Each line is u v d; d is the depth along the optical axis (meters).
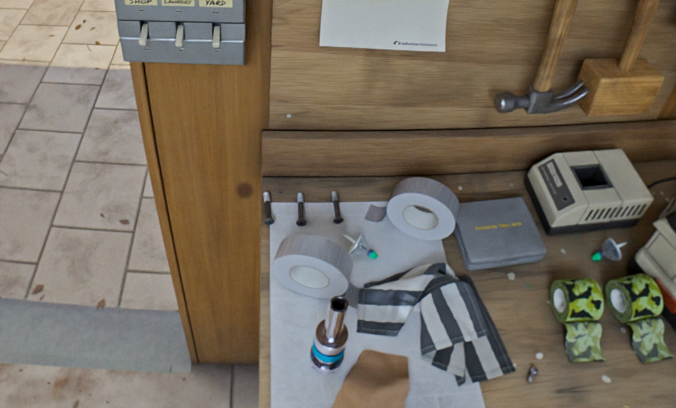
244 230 0.969
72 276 1.514
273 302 0.651
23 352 1.292
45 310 1.403
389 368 0.570
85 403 1.206
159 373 1.292
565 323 0.609
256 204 0.926
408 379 0.542
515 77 0.776
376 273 0.695
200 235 0.974
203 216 0.941
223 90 0.777
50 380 1.244
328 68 0.749
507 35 0.733
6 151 1.921
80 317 1.400
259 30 0.723
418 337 0.615
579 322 0.609
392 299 0.645
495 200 0.778
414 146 0.816
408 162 0.836
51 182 1.819
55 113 2.126
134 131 2.082
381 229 0.760
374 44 0.711
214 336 1.226
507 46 0.743
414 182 0.723
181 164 0.862
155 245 1.647
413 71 0.759
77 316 1.401
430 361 0.587
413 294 0.640
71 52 2.484
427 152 0.826
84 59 2.447
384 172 0.846
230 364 1.332
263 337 0.609
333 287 0.633
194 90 0.775
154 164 0.861
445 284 0.649
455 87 0.780
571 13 0.647
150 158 0.853
